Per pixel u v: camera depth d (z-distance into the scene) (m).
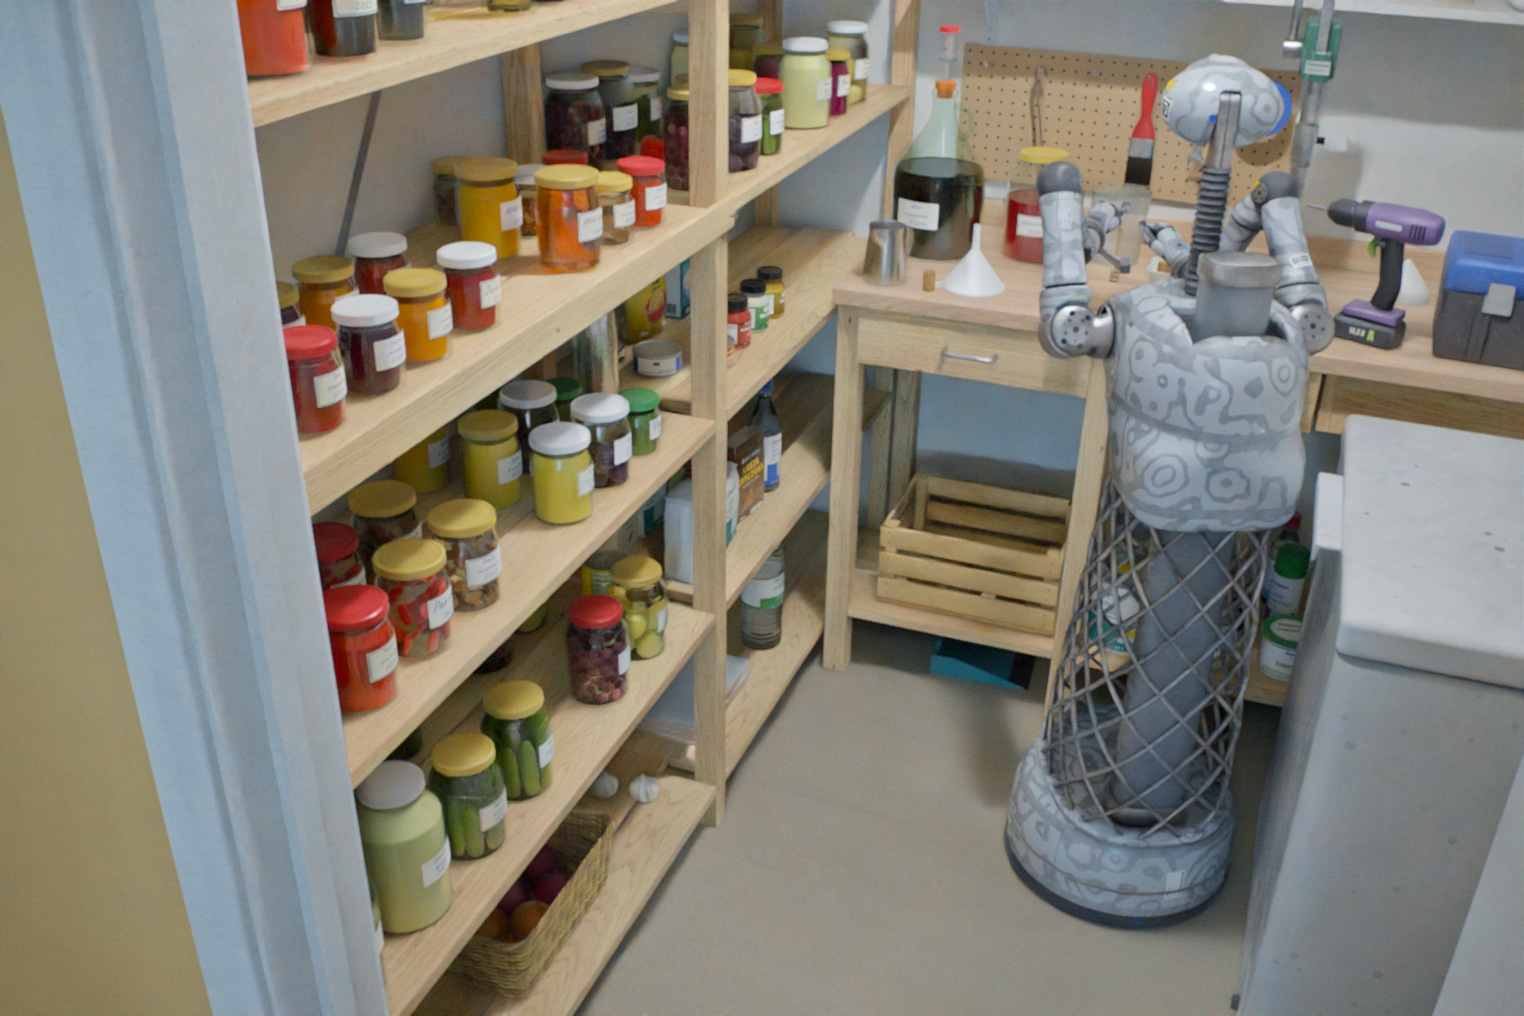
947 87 2.679
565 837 2.318
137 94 0.772
